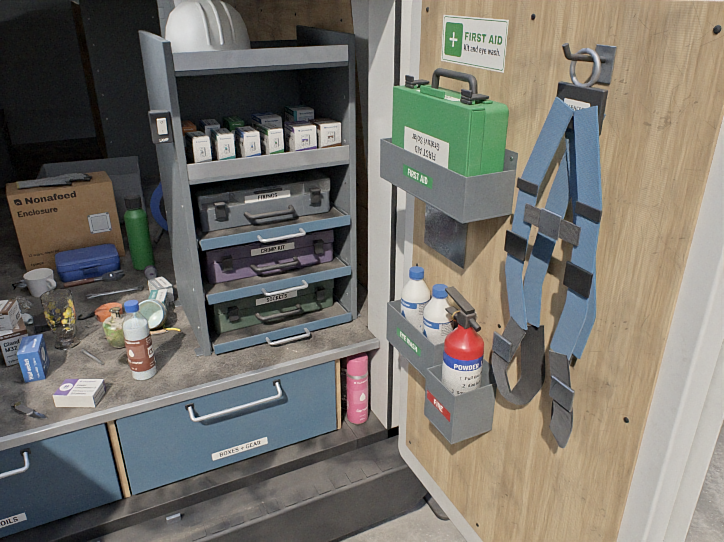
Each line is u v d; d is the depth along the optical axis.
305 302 1.873
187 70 1.403
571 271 0.906
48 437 1.447
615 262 0.907
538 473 1.184
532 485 1.210
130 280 2.156
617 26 0.825
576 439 1.064
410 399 1.647
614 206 0.889
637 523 0.978
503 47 1.039
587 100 0.844
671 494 0.949
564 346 0.966
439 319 1.302
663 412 0.887
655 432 0.908
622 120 0.847
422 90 1.138
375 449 1.863
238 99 1.854
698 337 0.811
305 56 1.511
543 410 1.132
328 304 1.916
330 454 1.823
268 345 1.769
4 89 3.825
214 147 1.581
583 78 0.895
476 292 1.258
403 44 1.413
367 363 1.842
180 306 1.983
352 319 1.898
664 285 0.836
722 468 2.504
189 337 1.810
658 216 0.824
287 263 1.745
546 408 1.123
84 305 1.989
